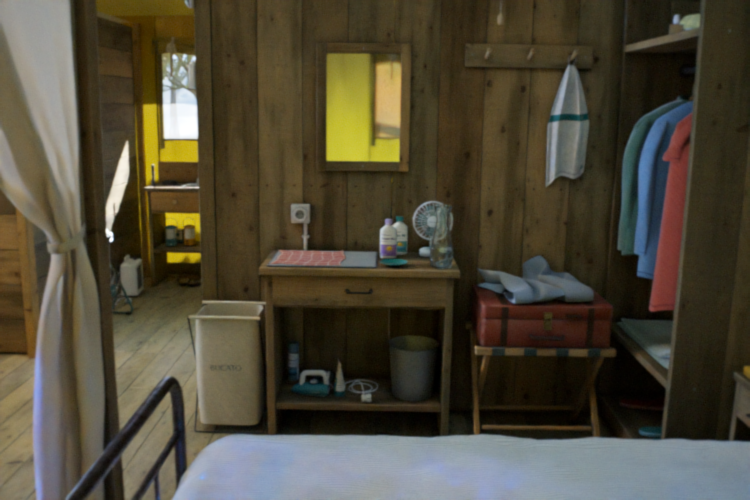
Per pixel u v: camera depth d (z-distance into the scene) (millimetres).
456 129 3119
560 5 3012
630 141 2968
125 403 3407
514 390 3342
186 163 5769
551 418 3305
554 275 3188
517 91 3083
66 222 1743
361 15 3034
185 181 5797
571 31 3031
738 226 2374
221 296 3280
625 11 2995
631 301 3219
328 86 3084
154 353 4106
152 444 2997
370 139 3124
